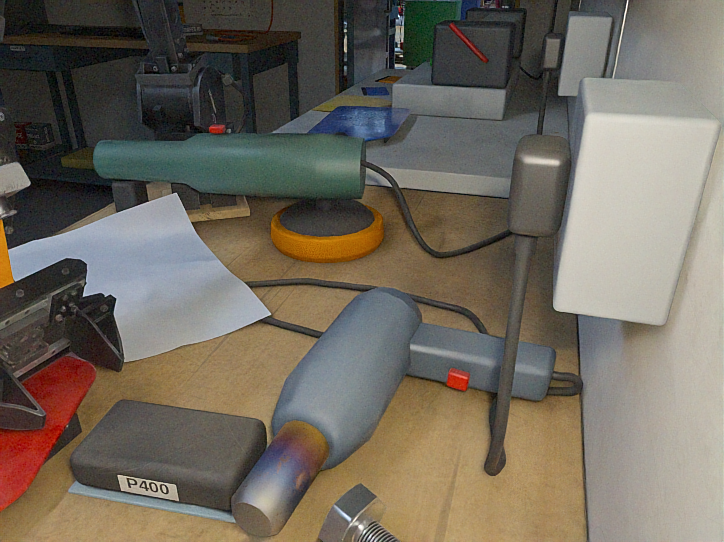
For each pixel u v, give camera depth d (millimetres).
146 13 687
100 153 720
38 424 389
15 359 425
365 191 921
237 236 768
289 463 348
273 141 690
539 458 420
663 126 209
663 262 230
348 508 334
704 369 199
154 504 381
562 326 575
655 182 218
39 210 3330
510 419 457
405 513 378
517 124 1312
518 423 453
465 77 1319
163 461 375
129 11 3451
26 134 3821
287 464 347
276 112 3463
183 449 384
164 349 539
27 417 383
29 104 3948
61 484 400
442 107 1362
